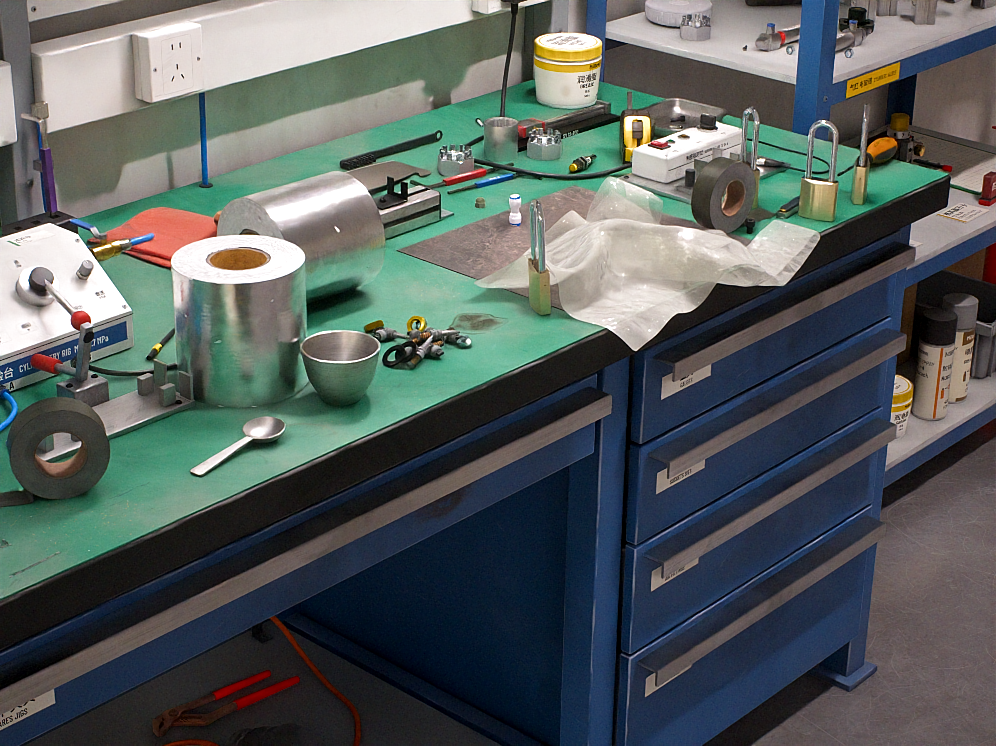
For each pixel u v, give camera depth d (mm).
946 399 3650
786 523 2750
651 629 2565
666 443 2461
